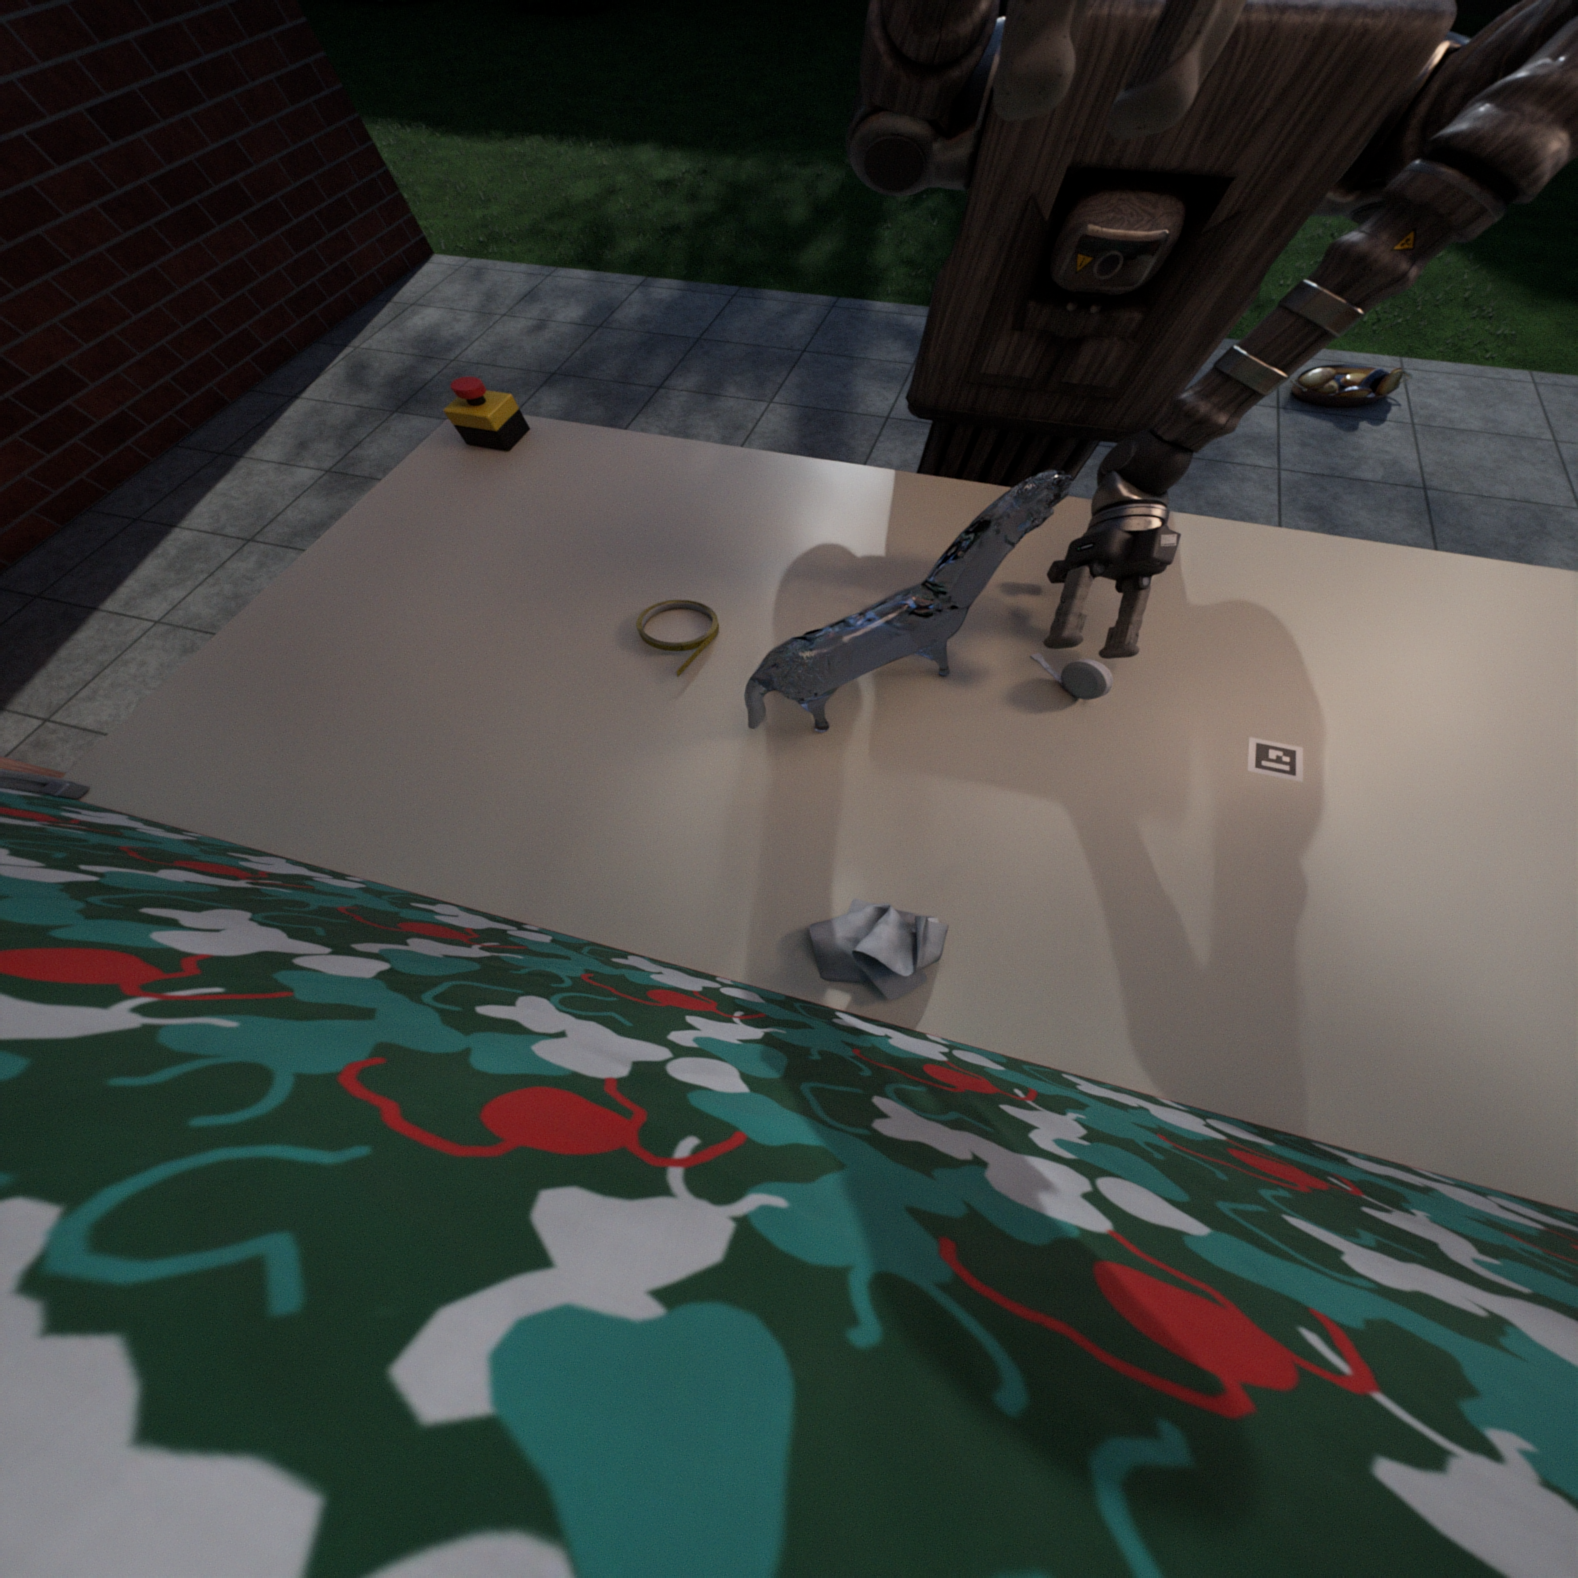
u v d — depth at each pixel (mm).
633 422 1838
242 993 172
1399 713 509
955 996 408
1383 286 322
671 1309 91
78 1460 54
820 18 3880
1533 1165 358
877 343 2025
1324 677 528
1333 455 1707
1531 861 446
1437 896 435
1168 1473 84
